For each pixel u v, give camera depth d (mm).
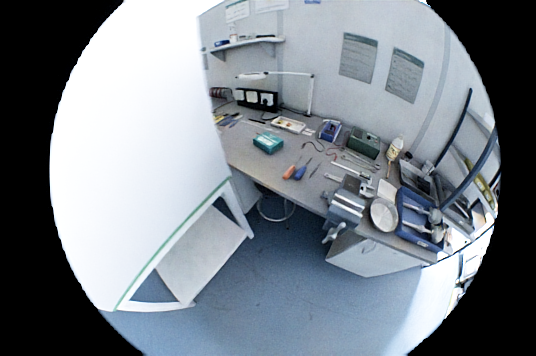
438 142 483
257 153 709
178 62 201
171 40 151
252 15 627
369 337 364
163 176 299
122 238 192
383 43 395
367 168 624
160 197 306
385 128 743
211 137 403
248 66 1021
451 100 264
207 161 428
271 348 456
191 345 334
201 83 286
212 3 1322
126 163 191
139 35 80
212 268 801
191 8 121
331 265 995
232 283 899
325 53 658
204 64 1231
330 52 636
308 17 509
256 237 1210
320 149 730
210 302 743
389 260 472
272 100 951
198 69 256
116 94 114
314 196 533
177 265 766
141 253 256
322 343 455
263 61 923
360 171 601
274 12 559
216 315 660
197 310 657
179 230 422
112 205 166
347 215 333
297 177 569
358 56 552
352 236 684
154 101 203
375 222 423
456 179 431
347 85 731
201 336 456
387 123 713
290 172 592
